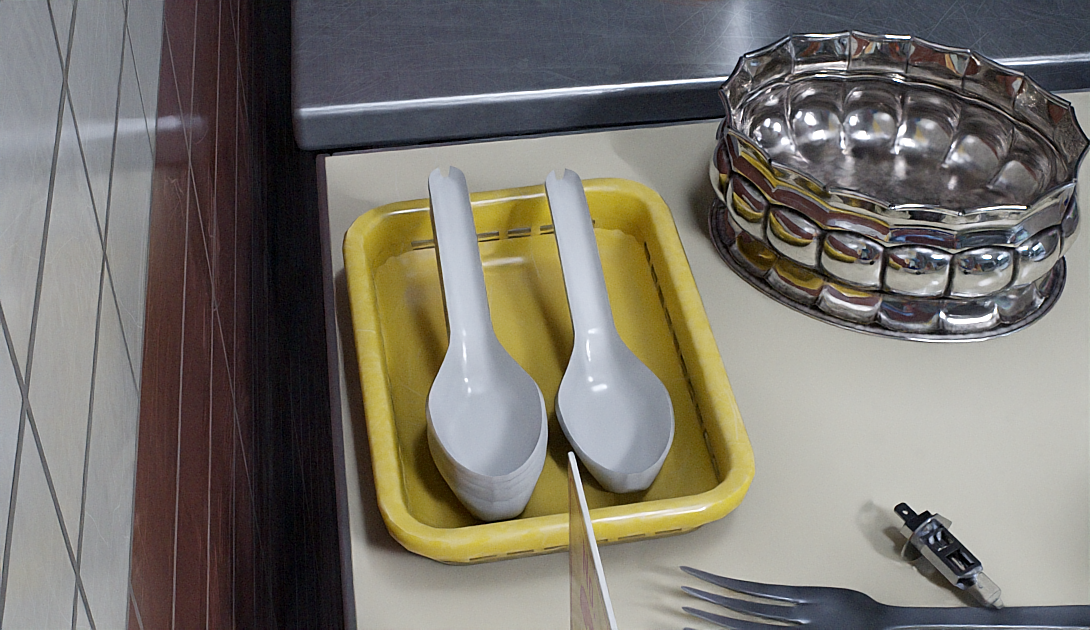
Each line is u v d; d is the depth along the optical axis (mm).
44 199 373
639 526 650
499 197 775
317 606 1134
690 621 653
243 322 806
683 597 661
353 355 751
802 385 736
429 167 839
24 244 349
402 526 646
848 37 799
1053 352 748
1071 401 728
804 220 740
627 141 851
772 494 695
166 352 542
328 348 756
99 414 417
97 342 423
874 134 826
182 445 559
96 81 454
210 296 679
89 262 421
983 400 729
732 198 762
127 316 472
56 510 357
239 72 906
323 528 1281
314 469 1240
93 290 424
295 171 1342
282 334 1048
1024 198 795
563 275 728
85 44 442
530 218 781
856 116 827
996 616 647
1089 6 929
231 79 855
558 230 738
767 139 822
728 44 906
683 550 676
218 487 647
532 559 674
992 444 712
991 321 756
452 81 886
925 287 732
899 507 671
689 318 721
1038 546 675
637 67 893
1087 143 742
